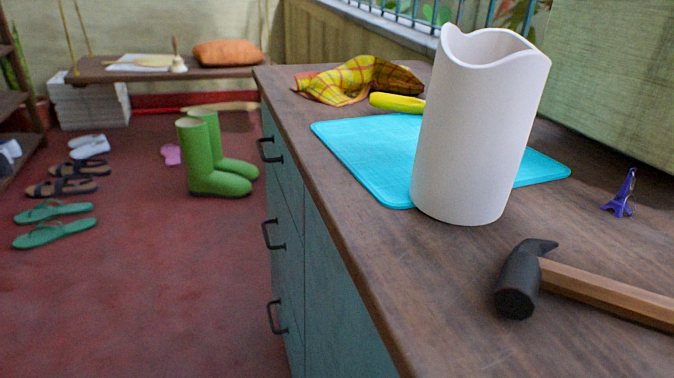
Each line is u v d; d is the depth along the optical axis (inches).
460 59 16.62
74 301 52.58
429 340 11.69
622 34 19.25
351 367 19.00
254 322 50.39
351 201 18.04
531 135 25.45
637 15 18.54
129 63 84.74
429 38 45.53
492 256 15.06
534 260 13.19
